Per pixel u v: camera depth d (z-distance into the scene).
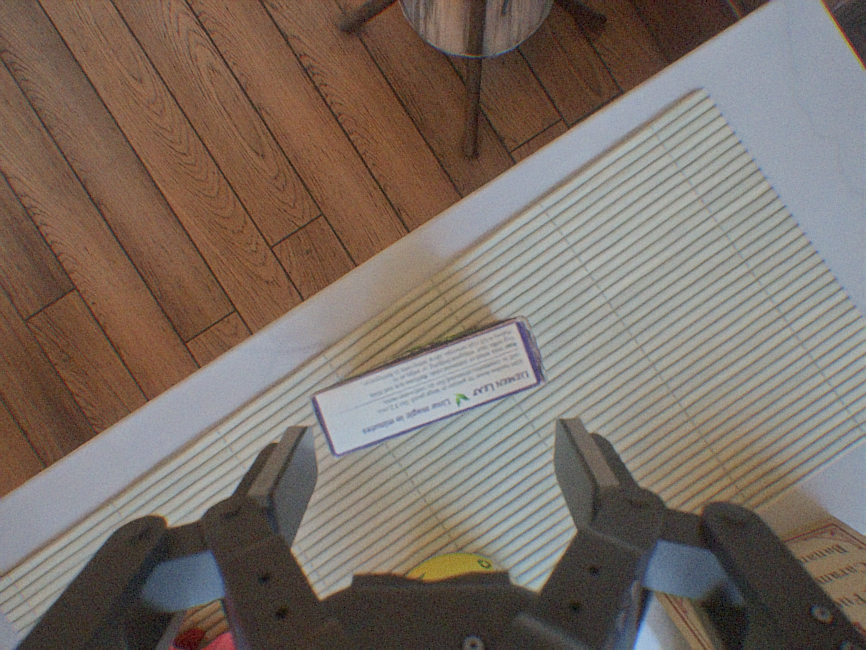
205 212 1.004
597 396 0.244
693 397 0.243
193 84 1.001
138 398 1.011
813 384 0.242
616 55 0.985
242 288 1.004
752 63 0.244
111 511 0.249
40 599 0.251
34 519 0.254
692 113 0.242
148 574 0.096
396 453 0.246
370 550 0.247
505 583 0.089
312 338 0.250
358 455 0.247
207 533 0.102
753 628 0.083
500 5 0.863
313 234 1.000
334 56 0.995
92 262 1.009
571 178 0.247
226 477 0.248
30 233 1.011
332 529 0.248
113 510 0.249
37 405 1.015
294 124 0.998
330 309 0.250
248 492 0.117
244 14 0.997
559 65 0.987
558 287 0.244
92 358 1.012
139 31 1.001
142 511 0.249
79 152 1.007
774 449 0.243
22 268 1.012
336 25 0.994
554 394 0.245
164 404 0.252
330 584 0.248
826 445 0.243
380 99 0.994
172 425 0.252
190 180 1.003
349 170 0.997
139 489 0.249
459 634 0.078
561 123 0.989
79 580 0.091
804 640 0.074
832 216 0.245
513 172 0.247
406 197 0.996
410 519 0.247
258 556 0.088
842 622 0.076
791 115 0.244
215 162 1.002
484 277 0.245
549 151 0.247
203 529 0.105
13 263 1.012
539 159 0.247
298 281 1.002
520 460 0.245
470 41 0.833
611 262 0.243
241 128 1.000
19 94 1.007
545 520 0.246
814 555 0.229
